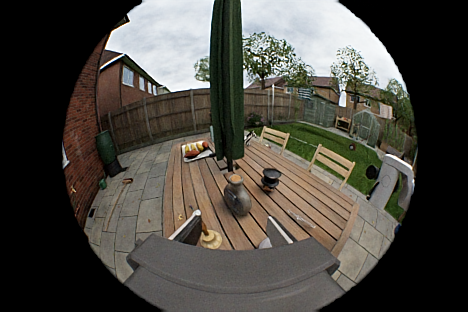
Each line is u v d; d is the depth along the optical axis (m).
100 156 1.032
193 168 0.717
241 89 0.486
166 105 3.094
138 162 2.087
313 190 0.485
